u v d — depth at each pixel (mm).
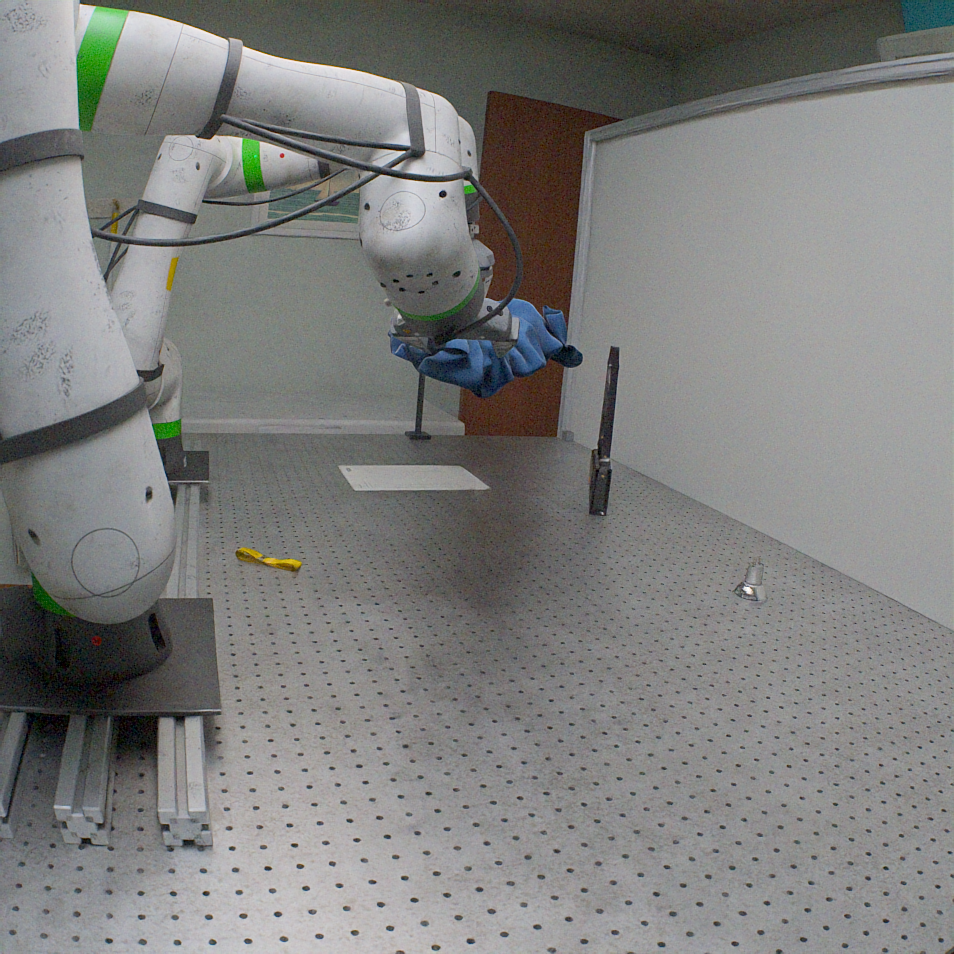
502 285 2701
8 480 407
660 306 1806
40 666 612
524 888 490
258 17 2291
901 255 1083
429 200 653
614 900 479
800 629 994
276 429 2074
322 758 633
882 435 1154
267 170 1223
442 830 553
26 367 385
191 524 1090
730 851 533
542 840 549
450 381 1000
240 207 2482
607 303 2051
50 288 386
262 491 1444
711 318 1614
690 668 868
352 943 417
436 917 453
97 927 374
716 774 647
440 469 1754
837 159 1198
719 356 1593
